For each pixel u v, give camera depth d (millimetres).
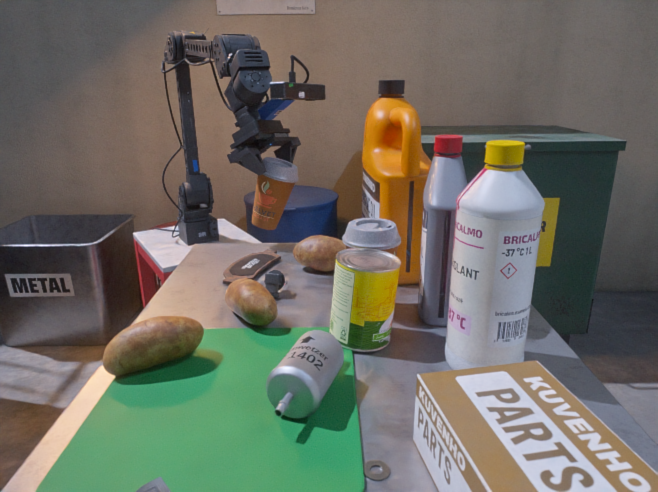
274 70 2222
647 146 2337
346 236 649
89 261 1965
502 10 2146
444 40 2184
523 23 2163
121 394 507
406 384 525
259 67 845
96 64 2211
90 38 2177
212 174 2373
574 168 1736
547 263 1851
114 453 427
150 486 387
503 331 503
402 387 520
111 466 413
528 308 511
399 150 789
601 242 1827
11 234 2207
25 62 2208
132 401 496
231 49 889
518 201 464
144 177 2377
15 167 2359
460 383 406
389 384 526
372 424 466
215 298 734
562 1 2135
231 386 518
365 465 414
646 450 430
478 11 2147
